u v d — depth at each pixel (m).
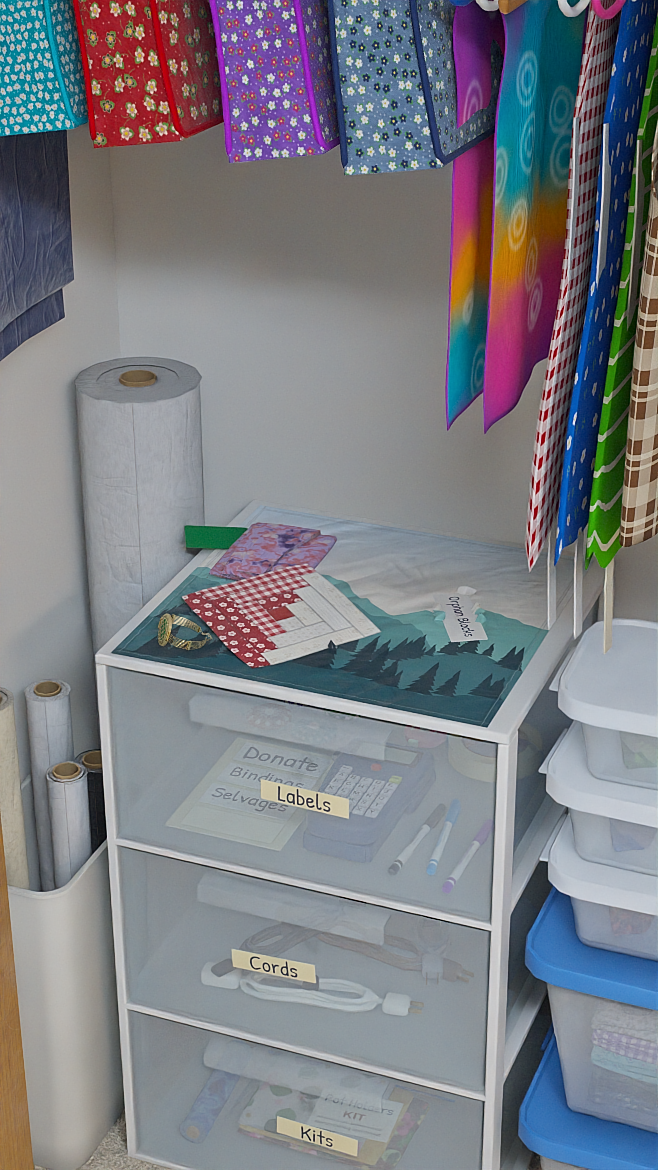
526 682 2.118
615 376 1.693
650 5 1.678
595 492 1.705
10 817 2.288
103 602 2.471
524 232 1.803
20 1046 2.245
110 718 2.213
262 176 2.368
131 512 2.394
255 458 2.537
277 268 2.412
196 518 2.445
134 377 2.413
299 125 1.702
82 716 2.613
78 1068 2.405
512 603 2.273
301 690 2.105
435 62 1.661
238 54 1.697
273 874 2.217
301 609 2.241
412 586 2.310
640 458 1.642
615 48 1.646
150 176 2.422
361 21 1.652
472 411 2.398
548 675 2.142
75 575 2.528
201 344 2.495
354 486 2.501
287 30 1.676
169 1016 2.365
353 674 2.132
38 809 2.434
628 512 1.663
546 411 1.720
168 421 2.355
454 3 1.597
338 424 2.472
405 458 2.458
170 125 1.741
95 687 2.563
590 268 1.751
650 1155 2.173
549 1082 2.276
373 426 2.456
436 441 2.433
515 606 2.266
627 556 2.404
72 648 2.554
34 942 2.302
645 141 1.649
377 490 2.492
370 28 1.654
